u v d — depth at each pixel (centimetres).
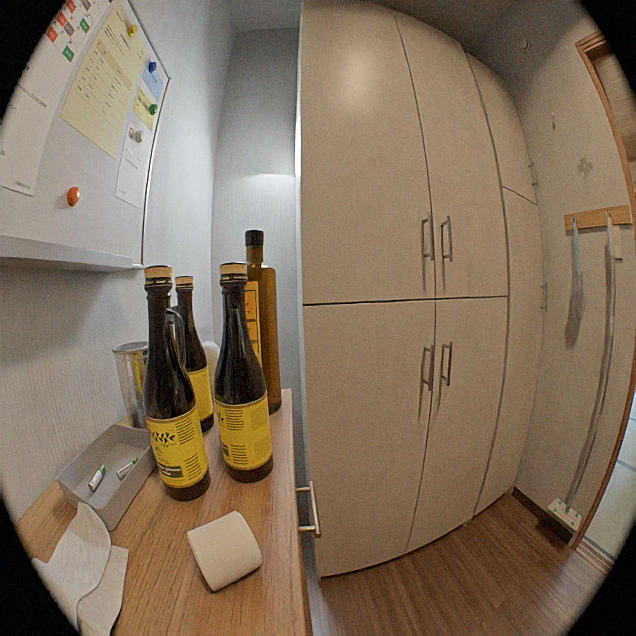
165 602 6.8
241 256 96.5
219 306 96.1
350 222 56.5
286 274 100.0
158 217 48.5
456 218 61.4
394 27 54.8
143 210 39.6
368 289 58.1
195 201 73.7
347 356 58.2
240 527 12.8
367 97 55.2
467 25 65.4
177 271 62.0
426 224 59.8
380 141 56.5
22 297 7.8
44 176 9.0
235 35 85.8
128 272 36.6
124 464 19.4
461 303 63.1
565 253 56.9
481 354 65.8
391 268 58.8
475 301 64.0
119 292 33.4
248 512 18.9
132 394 25.6
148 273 18.0
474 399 66.5
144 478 18.5
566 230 54.0
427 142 58.7
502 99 64.4
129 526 11.7
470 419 66.9
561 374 59.6
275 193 97.1
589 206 38.1
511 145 65.5
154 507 15.7
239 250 96.2
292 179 97.8
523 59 47.0
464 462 68.2
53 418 12.2
